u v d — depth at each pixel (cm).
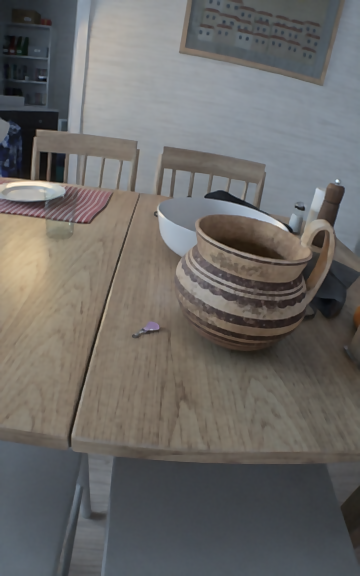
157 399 33.3
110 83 162.7
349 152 184.2
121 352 38.6
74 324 41.4
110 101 167.3
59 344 37.7
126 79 162.1
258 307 34.8
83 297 47.1
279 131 178.1
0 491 46.6
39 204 78.0
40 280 48.9
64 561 57.8
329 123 176.0
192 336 43.6
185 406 33.1
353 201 199.3
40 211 73.5
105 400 32.0
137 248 64.7
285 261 33.6
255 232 45.3
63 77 486.2
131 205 88.4
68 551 59.6
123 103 168.2
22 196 80.1
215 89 166.5
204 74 162.5
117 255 60.6
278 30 151.2
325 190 88.9
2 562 38.1
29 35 449.6
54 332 39.4
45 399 30.5
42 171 285.0
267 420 33.0
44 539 42.0
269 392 36.7
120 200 90.9
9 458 51.9
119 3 143.6
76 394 31.9
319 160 186.5
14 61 466.4
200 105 170.4
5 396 29.7
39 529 43.1
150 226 76.5
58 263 54.4
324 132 178.5
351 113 173.1
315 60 158.5
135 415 31.1
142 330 42.8
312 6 145.3
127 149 116.0
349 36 153.1
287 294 35.9
